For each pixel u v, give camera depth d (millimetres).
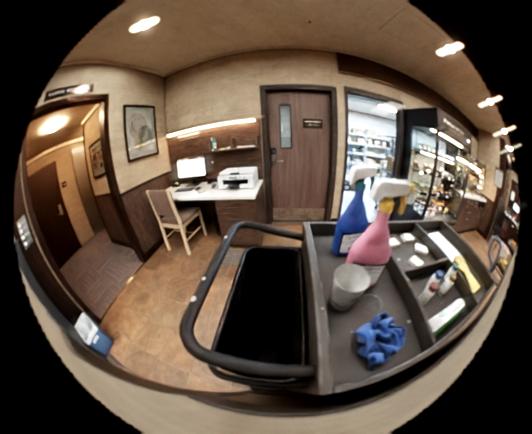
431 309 183
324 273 385
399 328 175
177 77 1586
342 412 62
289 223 2534
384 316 222
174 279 1500
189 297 1303
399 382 87
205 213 2613
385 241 261
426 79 865
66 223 1339
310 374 148
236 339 367
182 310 1154
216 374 187
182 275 1567
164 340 830
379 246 267
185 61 1349
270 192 2347
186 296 1310
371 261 279
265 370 150
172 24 479
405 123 1478
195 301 232
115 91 827
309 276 353
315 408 105
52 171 803
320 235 544
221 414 66
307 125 1893
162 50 866
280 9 544
